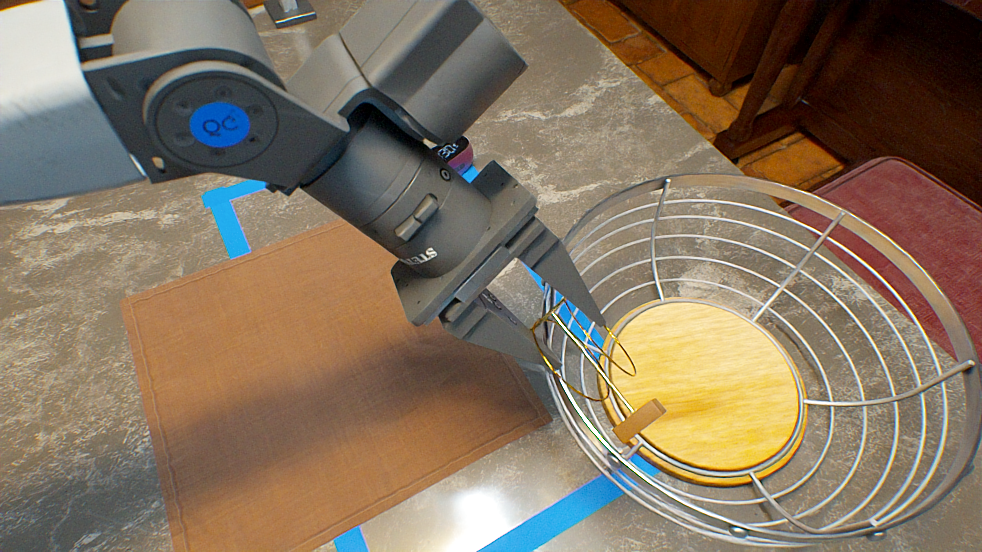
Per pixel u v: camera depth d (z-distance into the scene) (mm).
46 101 203
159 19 221
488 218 336
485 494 488
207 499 486
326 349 563
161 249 632
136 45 218
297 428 519
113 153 225
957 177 1432
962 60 1324
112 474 500
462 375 547
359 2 898
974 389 412
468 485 492
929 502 365
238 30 232
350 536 470
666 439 496
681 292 602
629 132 737
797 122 1726
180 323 580
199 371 551
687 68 1996
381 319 582
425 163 311
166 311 587
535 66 813
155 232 645
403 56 257
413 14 256
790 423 505
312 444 511
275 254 627
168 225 651
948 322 446
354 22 276
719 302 595
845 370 553
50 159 217
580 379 547
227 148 239
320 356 559
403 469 499
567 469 500
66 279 610
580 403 533
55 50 209
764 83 1494
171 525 476
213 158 240
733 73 1811
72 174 225
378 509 481
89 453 510
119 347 566
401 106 276
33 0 2189
